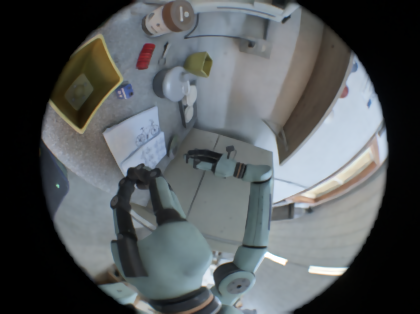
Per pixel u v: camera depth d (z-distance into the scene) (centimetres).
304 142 29.3
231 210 38.1
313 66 15.8
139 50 9.2
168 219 6.8
